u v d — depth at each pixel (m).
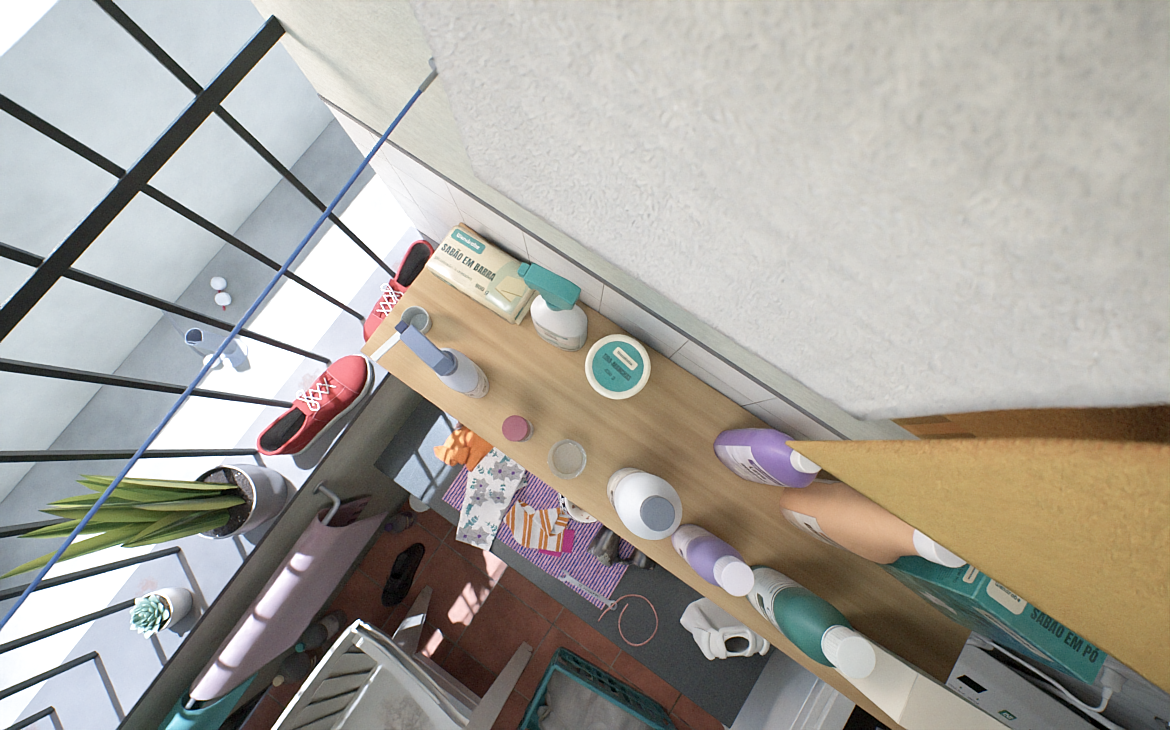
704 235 0.228
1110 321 0.138
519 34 0.177
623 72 0.163
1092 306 0.137
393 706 1.621
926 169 0.133
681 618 1.328
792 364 0.295
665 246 0.260
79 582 2.258
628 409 0.848
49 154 1.717
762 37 0.131
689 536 0.721
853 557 0.805
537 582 1.350
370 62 0.552
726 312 0.286
